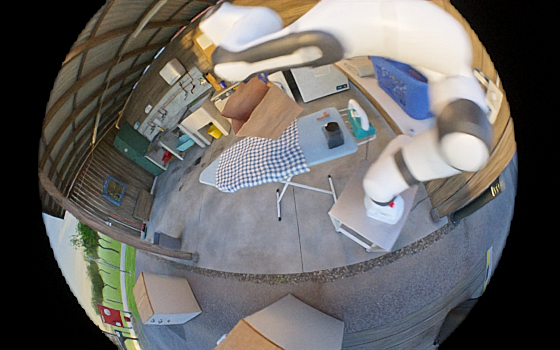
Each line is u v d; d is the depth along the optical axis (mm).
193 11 1199
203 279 1520
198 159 3042
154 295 892
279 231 1511
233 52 182
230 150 1081
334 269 1091
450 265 466
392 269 840
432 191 844
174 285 1310
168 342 822
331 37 108
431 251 697
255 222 1685
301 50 133
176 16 1022
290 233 1452
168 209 2684
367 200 618
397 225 523
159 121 2844
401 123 586
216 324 1075
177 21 1129
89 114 850
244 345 393
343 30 99
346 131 735
